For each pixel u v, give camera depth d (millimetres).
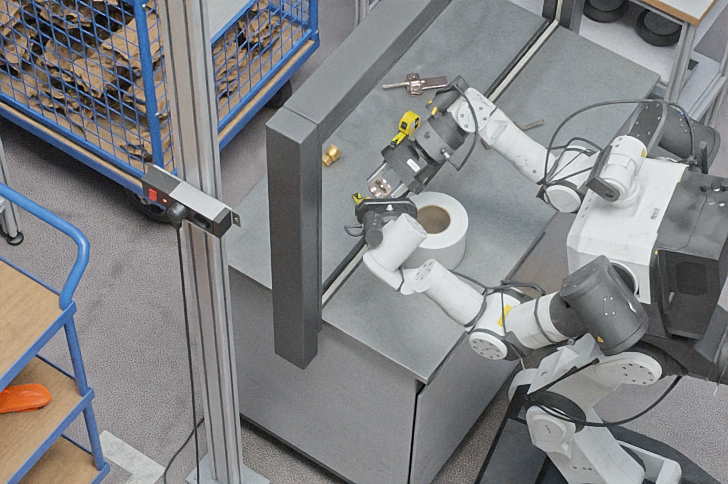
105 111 4599
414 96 3970
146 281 4604
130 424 4339
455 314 3237
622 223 3104
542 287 4216
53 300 3482
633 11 4374
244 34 4582
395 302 3623
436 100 3419
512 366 4300
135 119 4587
